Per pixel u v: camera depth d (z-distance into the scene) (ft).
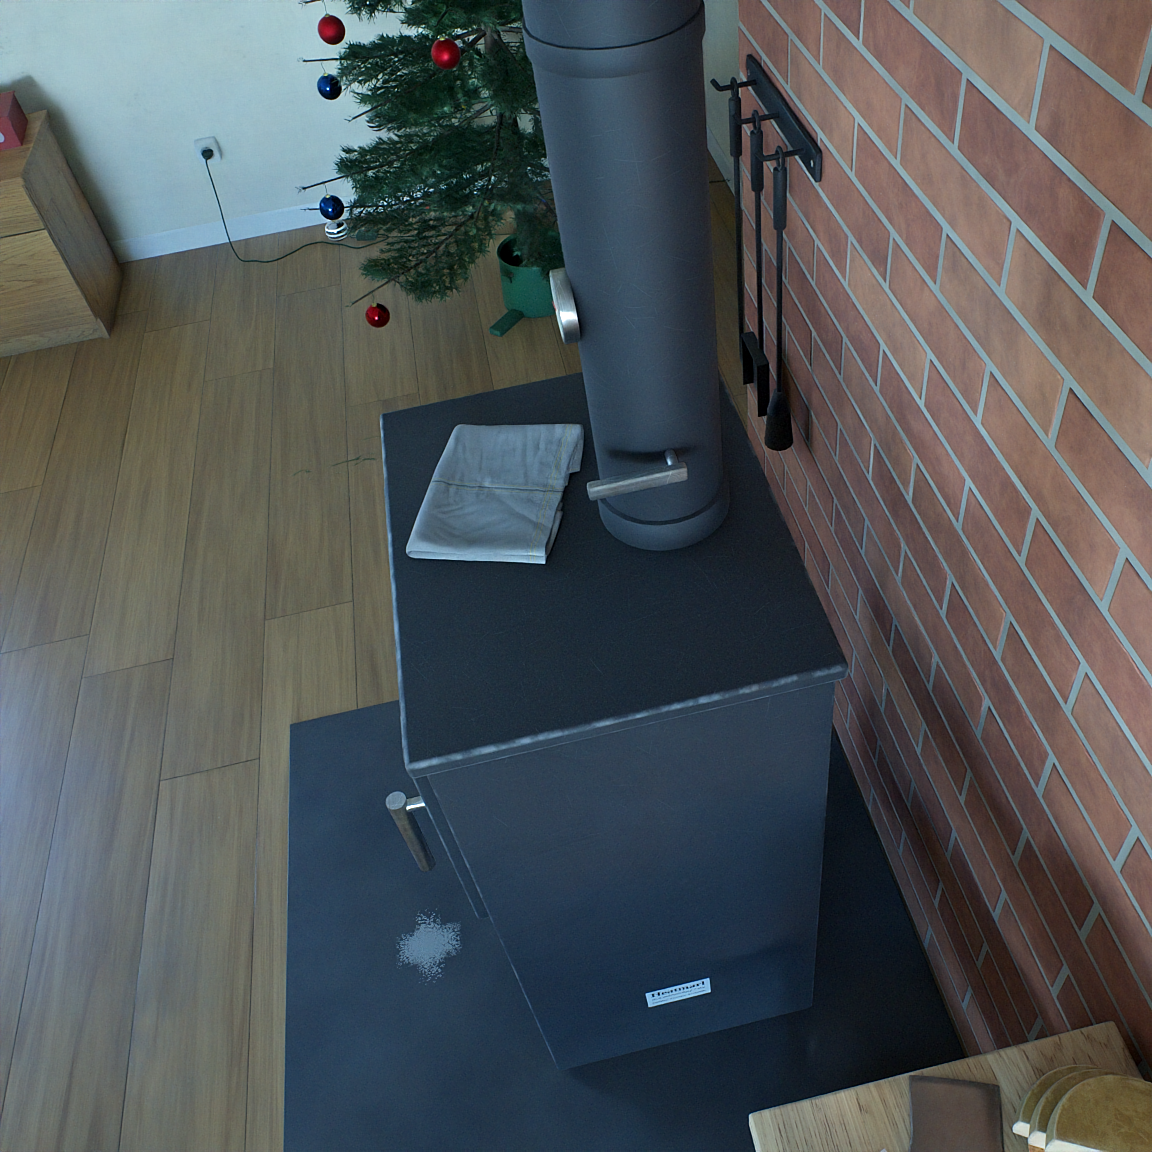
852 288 4.441
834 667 3.276
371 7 7.488
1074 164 2.609
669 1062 5.333
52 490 8.848
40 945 6.129
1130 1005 3.319
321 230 11.271
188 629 7.650
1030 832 3.816
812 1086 5.191
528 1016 5.556
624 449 3.392
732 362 9.066
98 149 10.419
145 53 9.902
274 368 9.686
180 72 10.075
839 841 6.029
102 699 7.299
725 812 3.834
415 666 3.443
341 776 6.661
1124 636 2.877
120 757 6.957
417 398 9.176
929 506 4.108
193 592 7.892
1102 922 3.389
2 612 7.957
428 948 5.855
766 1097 5.180
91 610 7.876
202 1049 5.637
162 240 11.160
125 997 5.870
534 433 4.099
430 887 6.098
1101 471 2.799
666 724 3.365
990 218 3.103
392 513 3.936
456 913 5.977
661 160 2.680
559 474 3.946
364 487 8.477
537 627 3.500
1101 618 2.970
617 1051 5.304
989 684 3.898
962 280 3.380
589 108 2.574
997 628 3.711
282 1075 5.505
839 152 4.237
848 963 5.569
